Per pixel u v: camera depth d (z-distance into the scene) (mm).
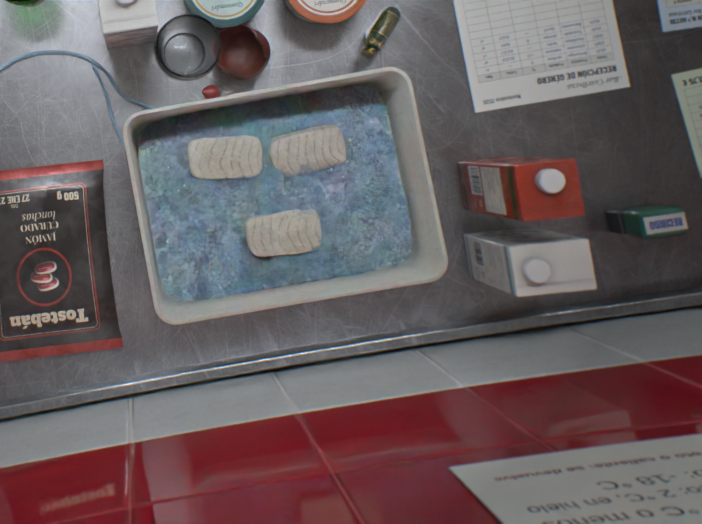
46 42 1404
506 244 1247
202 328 1386
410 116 1301
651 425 965
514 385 1137
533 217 1188
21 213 1374
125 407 1311
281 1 1405
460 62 1401
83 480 1059
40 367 1385
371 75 1311
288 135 1342
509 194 1217
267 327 1386
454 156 1395
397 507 858
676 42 1401
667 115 1397
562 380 1132
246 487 956
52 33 1404
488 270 1310
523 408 1057
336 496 900
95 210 1378
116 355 1385
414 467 939
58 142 1398
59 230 1372
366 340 1352
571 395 1077
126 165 1396
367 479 928
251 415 1180
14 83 1402
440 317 1386
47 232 1372
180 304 1359
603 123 1397
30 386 1384
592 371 1150
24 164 1397
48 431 1267
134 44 1385
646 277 1388
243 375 1367
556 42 1399
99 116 1399
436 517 828
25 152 1397
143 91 1400
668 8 1402
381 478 925
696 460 864
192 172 1345
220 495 947
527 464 900
